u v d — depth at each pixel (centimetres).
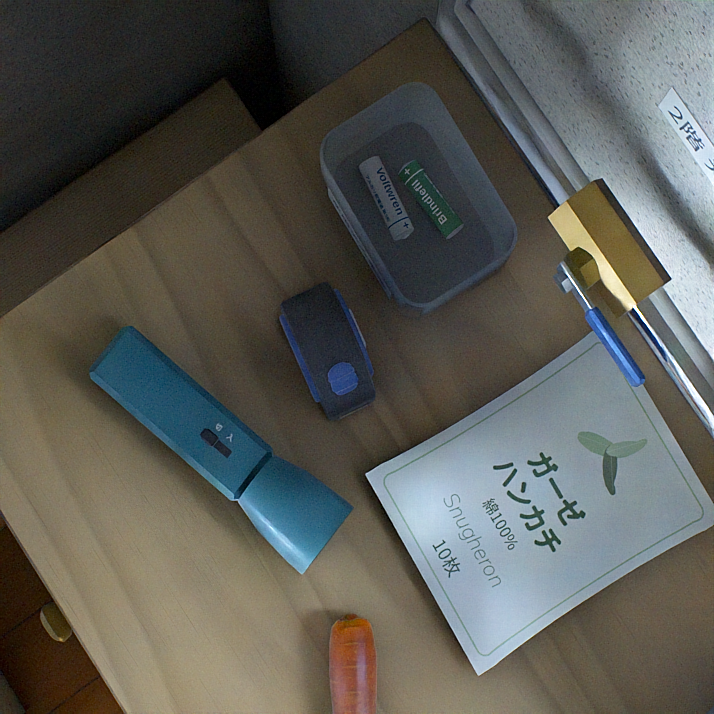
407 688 86.3
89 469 87.7
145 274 89.1
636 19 64.4
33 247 148.2
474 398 88.4
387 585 87.0
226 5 140.0
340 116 90.4
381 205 88.1
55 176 150.6
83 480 87.6
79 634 86.6
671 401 88.5
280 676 86.4
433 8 92.8
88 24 124.1
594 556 85.2
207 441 84.3
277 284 89.1
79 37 125.2
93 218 148.6
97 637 86.5
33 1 114.2
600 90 73.8
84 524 87.3
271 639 86.6
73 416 88.1
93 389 88.3
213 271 89.2
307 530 83.2
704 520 86.4
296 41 144.8
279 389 88.4
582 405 86.4
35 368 88.4
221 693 86.2
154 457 87.8
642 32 64.7
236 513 87.5
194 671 86.4
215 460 84.7
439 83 90.7
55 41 122.9
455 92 90.6
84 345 88.6
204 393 85.3
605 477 85.8
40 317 88.8
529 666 86.5
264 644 86.6
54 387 88.3
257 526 84.6
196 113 150.0
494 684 86.4
